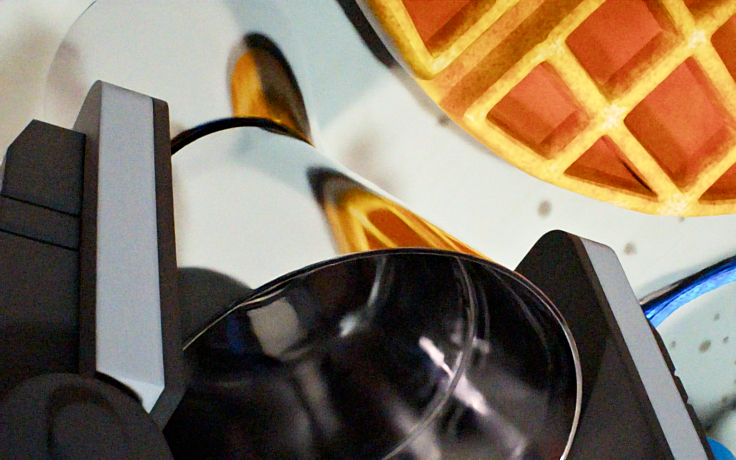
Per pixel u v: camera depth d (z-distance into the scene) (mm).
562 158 179
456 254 93
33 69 155
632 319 117
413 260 128
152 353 77
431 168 192
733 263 231
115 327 77
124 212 86
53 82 154
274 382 136
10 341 76
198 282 94
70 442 65
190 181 117
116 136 93
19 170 89
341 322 139
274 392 134
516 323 113
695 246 228
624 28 177
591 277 119
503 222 204
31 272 82
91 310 79
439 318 127
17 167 89
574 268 121
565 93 178
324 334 139
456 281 121
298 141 128
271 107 137
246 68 141
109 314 78
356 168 186
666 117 191
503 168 198
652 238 222
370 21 164
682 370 247
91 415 67
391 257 132
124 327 78
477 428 122
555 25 167
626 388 109
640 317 118
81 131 99
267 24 155
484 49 171
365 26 173
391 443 128
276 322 142
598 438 110
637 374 110
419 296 129
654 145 192
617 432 108
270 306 144
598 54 178
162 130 97
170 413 78
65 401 69
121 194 88
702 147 196
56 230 87
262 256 92
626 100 178
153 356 77
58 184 91
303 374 136
